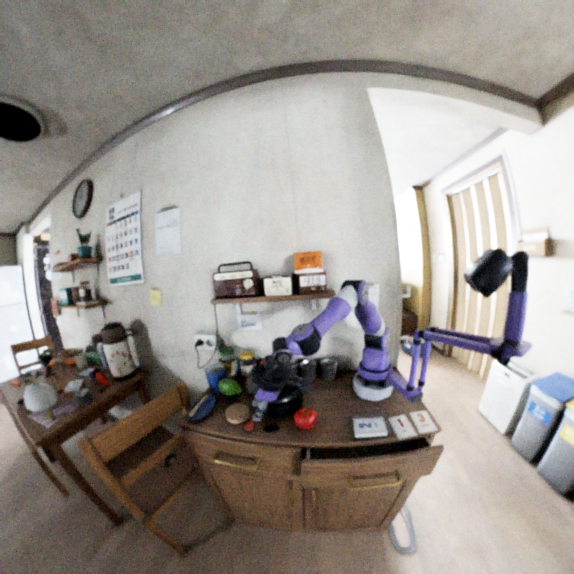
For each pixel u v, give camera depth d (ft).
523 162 1.930
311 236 2.360
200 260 2.663
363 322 1.619
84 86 1.234
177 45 1.267
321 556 1.179
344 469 1.088
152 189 2.699
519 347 0.484
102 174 2.924
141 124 2.552
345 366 2.469
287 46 1.574
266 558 1.199
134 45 1.031
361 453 1.399
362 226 2.232
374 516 1.310
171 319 2.883
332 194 2.249
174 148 2.549
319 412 1.701
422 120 2.883
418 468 0.982
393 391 1.801
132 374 2.737
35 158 1.897
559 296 1.616
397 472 0.997
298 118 2.177
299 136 2.215
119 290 3.073
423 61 1.430
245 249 2.527
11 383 1.490
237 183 2.441
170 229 2.698
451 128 2.838
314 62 1.862
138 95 1.900
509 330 0.537
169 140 2.550
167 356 3.005
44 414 1.247
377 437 1.243
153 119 2.514
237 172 2.423
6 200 2.340
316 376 2.400
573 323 1.280
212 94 2.298
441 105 1.862
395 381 1.588
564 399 0.946
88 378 2.431
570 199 1.142
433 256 6.743
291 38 1.434
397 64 1.628
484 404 2.814
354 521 1.369
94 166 2.969
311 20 1.137
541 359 1.918
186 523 1.631
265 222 2.439
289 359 1.109
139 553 0.922
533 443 1.205
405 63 1.579
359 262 2.292
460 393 3.855
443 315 6.307
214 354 2.805
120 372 2.546
